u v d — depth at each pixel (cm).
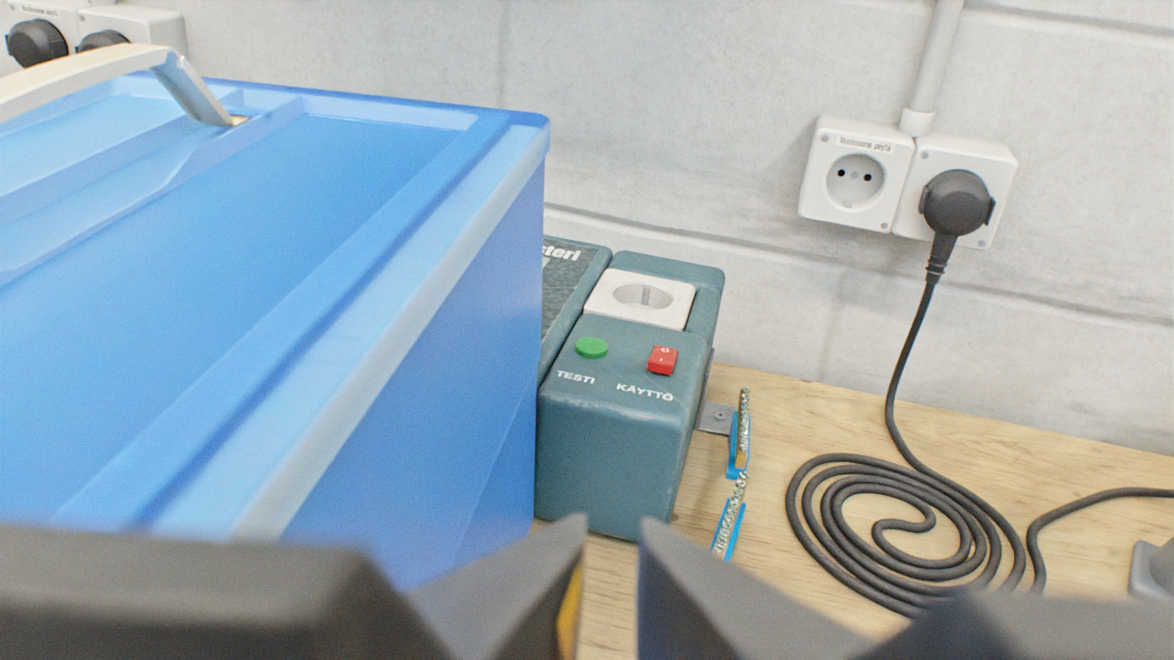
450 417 28.7
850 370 71.9
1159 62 56.2
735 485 52.4
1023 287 65.2
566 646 8.4
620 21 63.4
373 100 37.2
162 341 20.5
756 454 61.0
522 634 6.4
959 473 61.4
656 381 49.5
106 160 29.7
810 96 62.6
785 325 71.5
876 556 52.2
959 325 67.8
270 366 18.3
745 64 62.7
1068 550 55.2
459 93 69.0
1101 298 64.1
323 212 28.2
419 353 24.5
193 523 14.7
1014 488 60.5
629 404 47.2
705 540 52.7
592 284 60.4
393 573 24.6
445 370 27.4
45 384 18.7
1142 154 59.0
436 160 30.7
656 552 8.8
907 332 69.1
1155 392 66.4
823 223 66.7
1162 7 54.7
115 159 30.2
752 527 54.2
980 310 66.8
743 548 52.4
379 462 22.3
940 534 55.4
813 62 61.5
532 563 8.0
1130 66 56.7
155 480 14.9
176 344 20.5
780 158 65.2
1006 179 57.6
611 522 50.5
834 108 62.6
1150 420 67.5
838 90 61.9
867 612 48.8
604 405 47.1
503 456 39.1
